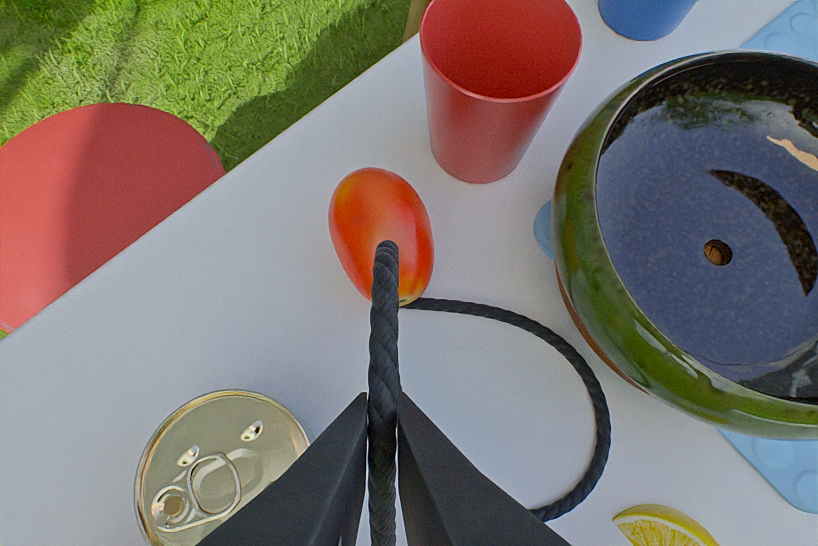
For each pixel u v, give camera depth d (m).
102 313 0.266
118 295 0.269
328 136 0.301
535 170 0.296
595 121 0.230
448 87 0.214
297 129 0.302
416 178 0.293
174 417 0.215
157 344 0.262
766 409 0.190
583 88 0.315
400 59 0.319
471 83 0.290
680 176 0.274
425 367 0.261
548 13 0.236
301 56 0.975
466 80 0.287
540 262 0.279
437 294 0.273
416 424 0.105
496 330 0.267
